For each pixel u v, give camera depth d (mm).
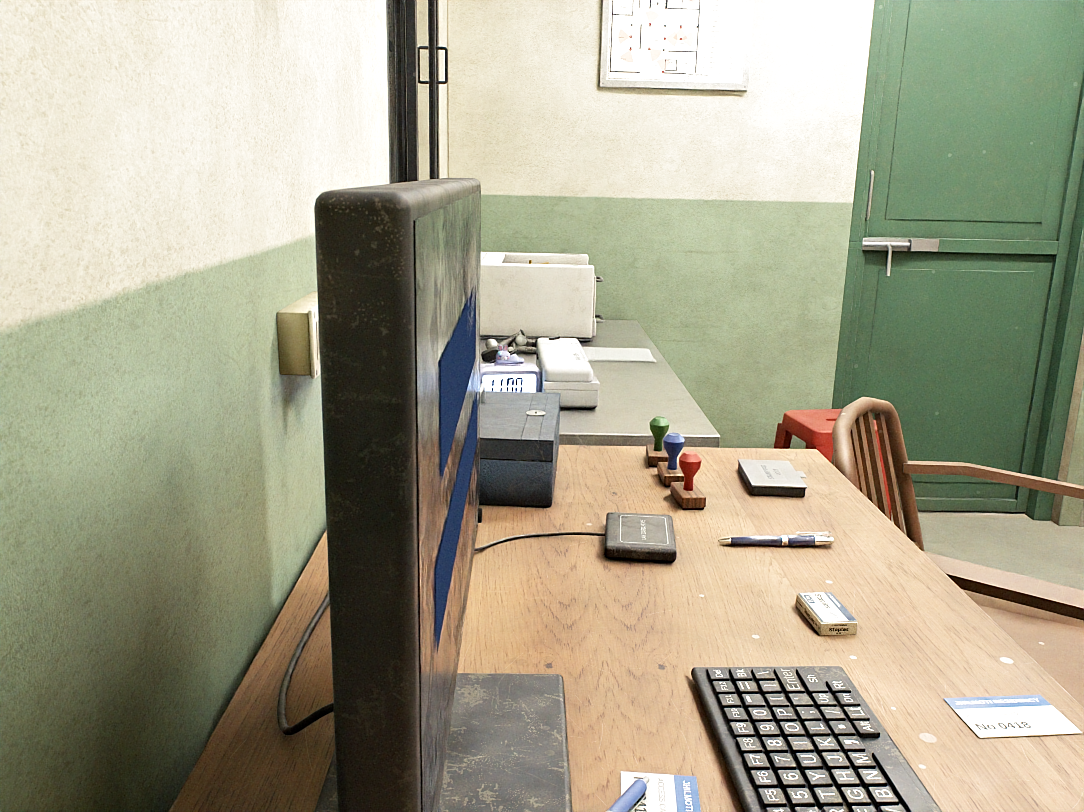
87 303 525
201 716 726
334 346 325
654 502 1190
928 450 3267
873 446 1629
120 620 575
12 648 453
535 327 2487
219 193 746
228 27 761
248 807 610
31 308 465
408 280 322
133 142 582
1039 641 1543
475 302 717
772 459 1381
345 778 370
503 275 2452
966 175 3027
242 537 824
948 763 673
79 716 524
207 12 711
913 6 2893
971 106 2972
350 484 338
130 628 590
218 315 749
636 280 2969
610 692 754
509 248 2937
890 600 930
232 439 791
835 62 2811
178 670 675
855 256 3012
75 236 509
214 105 731
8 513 448
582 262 2770
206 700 737
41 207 473
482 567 984
